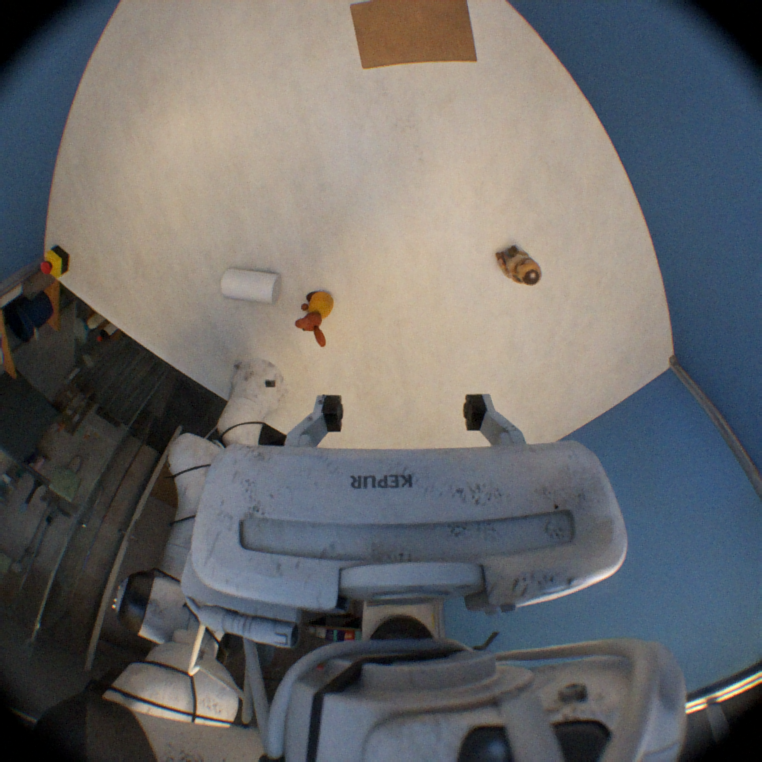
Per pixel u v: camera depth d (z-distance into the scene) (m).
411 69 0.322
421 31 0.264
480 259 0.575
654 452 0.674
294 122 0.391
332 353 0.758
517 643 0.654
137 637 2.124
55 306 0.881
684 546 0.453
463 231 0.537
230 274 0.551
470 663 0.059
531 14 0.194
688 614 0.332
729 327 0.335
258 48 0.275
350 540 0.103
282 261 0.588
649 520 0.584
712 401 0.537
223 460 0.127
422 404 0.879
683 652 0.274
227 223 0.520
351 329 0.707
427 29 0.260
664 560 0.481
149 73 0.255
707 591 0.325
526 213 0.496
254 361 0.764
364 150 0.434
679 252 0.394
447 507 0.110
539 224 0.508
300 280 0.620
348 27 0.262
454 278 0.609
